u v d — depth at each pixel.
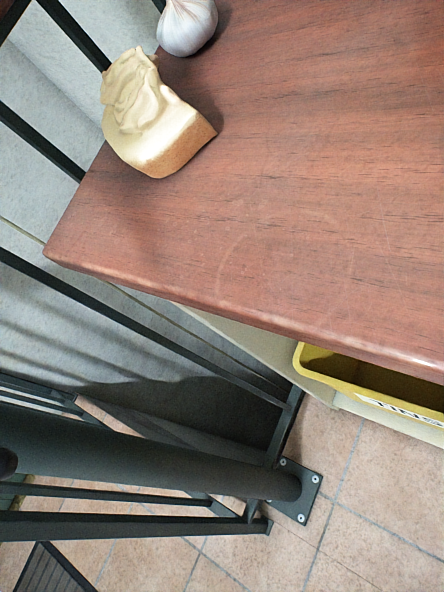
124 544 1.117
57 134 1.255
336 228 0.224
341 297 0.206
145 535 0.629
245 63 0.334
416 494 0.826
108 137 0.338
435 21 0.248
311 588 0.852
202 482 0.634
